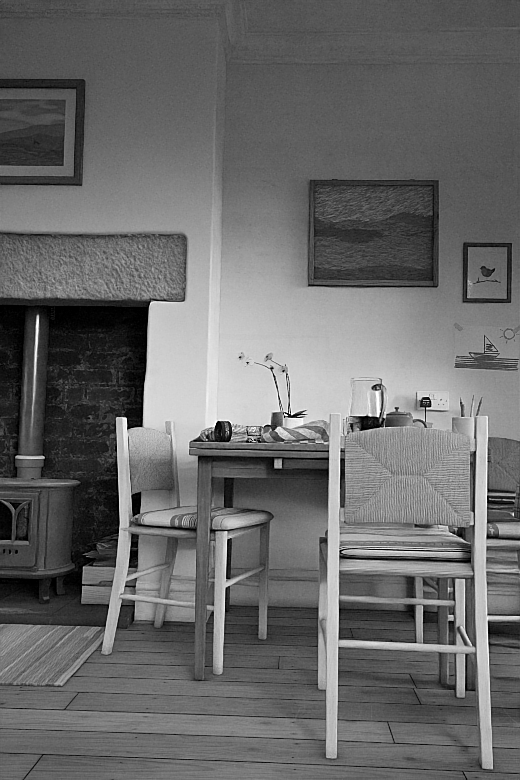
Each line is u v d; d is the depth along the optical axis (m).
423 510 1.628
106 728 1.719
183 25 2.927
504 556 3.018
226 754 1.590
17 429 3.261
